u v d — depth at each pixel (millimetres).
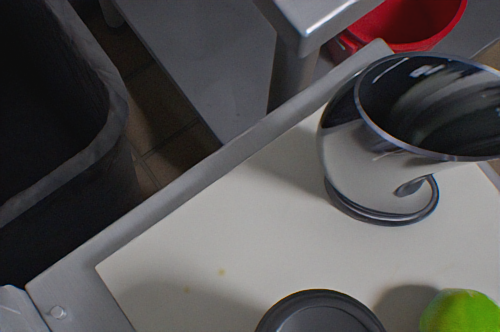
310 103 485
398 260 443
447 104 354
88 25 1498
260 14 1201
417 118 380
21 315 436
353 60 490
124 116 633
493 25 1164
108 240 475
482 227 443
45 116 1450
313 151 463
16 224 649
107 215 846
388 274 441
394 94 369
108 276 455
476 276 437
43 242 776
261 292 445
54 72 1014
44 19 747
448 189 450
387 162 335
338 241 448
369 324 330
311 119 468
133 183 859
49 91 1374
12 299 441
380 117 398
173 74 1189
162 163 1416
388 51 489
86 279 470
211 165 481
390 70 344
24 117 1454
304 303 336
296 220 453
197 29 1204
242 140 483
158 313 447
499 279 435
